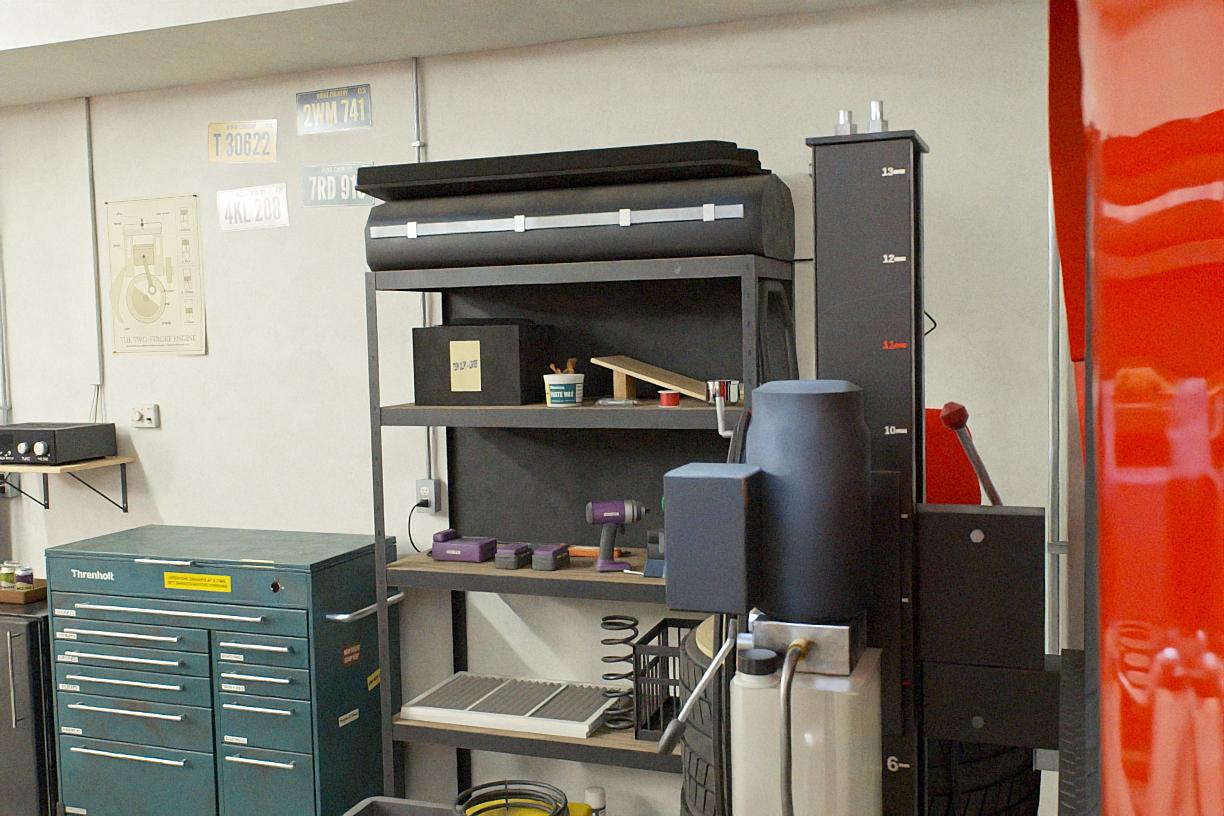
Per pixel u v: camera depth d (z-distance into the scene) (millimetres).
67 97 4548
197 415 4472
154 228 4478
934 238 3475
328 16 3468
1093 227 408
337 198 4184
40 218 4677
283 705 3716
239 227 4341
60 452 4308
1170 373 310
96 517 4683
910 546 1597
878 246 1584
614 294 3822
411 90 4053
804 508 1445
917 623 1642
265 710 3693
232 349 4393
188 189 4413
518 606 4045
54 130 4621
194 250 4421
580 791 4011
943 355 3489
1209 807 269
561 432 3922
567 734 3497
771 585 1473
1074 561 1778
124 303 4555
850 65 3525
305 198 4231
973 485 2182
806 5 3475
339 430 4252
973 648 1618
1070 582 1783
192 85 4374
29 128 4665
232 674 3734
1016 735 1599
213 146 4357
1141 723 344
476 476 4047
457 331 3593
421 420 3547
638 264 3269
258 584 3722
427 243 3514
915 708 1625
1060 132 991
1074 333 1086
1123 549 361
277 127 4255
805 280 3618
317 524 4314
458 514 4082
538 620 4022
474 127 3978
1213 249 264
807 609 1452
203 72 4171
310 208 4230
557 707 3672
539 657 4031
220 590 3775
